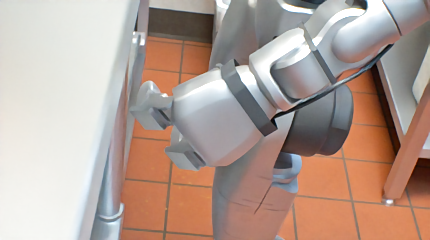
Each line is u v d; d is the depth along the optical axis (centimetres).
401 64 170.4
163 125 60.2
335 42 54.8
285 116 69.6
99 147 32.2
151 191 151.6
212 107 56.7
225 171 76.4
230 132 58.1
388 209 157.0
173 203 149.6
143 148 162.4
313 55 55.1
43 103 33.6
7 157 30.3
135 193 150.5
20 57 36.3
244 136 58.5
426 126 140.9
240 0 89.1
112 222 110.5
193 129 57.5
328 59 55.8
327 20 54.8
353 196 158.9
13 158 30.3
